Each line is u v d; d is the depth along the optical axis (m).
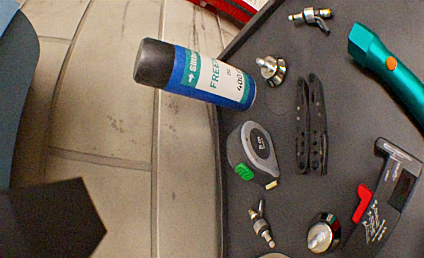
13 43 0.141
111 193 0.296
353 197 0.118
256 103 0.293
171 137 0.382
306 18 0.179
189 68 0.244
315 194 0.168
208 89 0.265
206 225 0.353
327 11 0.150
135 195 0.314
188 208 0.349
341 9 0.135
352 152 0.129
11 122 0.158
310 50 0.193
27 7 0.305
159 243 0.302
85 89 0.331
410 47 0.055
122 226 0.285
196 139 0.407
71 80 0.321
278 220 0.213
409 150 0.061
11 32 0.135
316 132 0.169
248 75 0.302
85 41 0.360
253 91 0.293
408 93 0.056
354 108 0.131
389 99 0.086
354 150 0.127
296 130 0.212
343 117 0.145
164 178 0.348
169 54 0.234
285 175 0.219
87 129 0.311
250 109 0.306
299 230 0.176
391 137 0.083
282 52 0.243
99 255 0.249
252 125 0.241
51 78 0.301
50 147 0.271
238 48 0.352
